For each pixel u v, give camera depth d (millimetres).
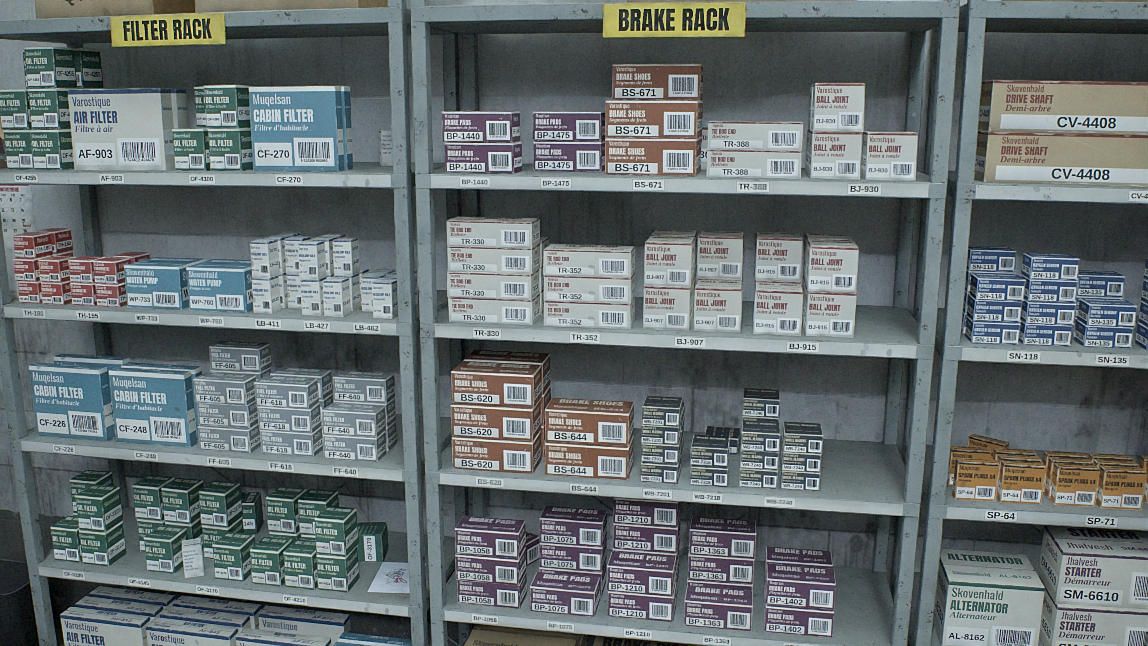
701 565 2543
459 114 2290
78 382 2641
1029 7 2001
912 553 2295
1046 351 2142
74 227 3011
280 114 2376
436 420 2440
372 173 2332
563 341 2334
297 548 2655
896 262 2573
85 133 2480
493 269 2359
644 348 2769
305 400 2524
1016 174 2110
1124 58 2391
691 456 2376
